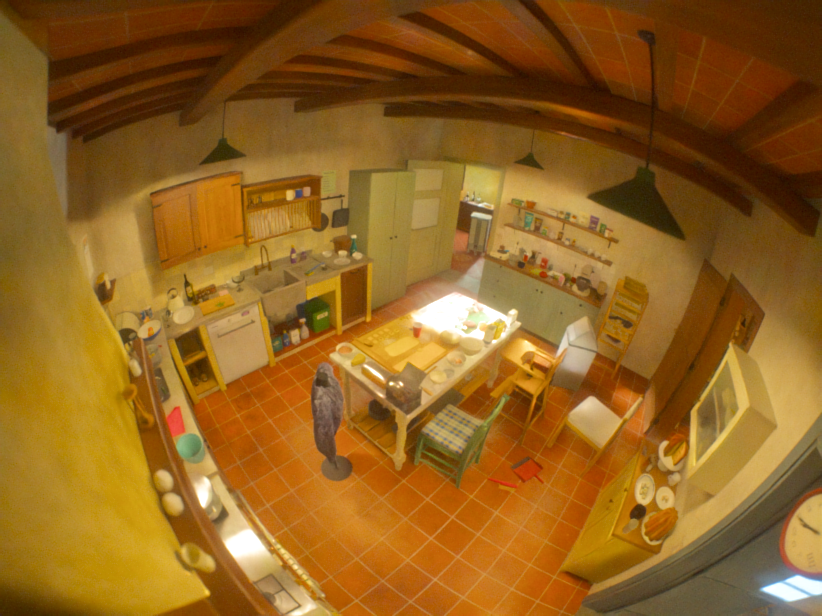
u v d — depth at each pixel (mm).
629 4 155
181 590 212
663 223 557
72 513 91
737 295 1611
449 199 5197
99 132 960
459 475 2197
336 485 2208
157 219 1865
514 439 2772
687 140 809
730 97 329
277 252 3406
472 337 2498
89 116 535
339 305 3759
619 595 946
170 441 611
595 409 2471
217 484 1230
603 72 872
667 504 1186
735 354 931
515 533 1914
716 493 737
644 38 369
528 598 1381
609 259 3592
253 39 556
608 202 641
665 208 586
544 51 891
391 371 2195
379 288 4421
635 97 996
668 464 1366
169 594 187
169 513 373
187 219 2120
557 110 1338
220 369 2743
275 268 3416
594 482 2281
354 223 3934
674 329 2852
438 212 5084
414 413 1931
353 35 968
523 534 1900
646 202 589
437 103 3278
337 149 3371
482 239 6693
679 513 1023
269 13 464
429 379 2182
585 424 2328
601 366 3678
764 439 520
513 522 2006
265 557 963
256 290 2939
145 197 1863
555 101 1211
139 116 1253
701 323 2146
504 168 4133
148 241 2081
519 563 1671
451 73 1539
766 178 495
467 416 2381
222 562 348
